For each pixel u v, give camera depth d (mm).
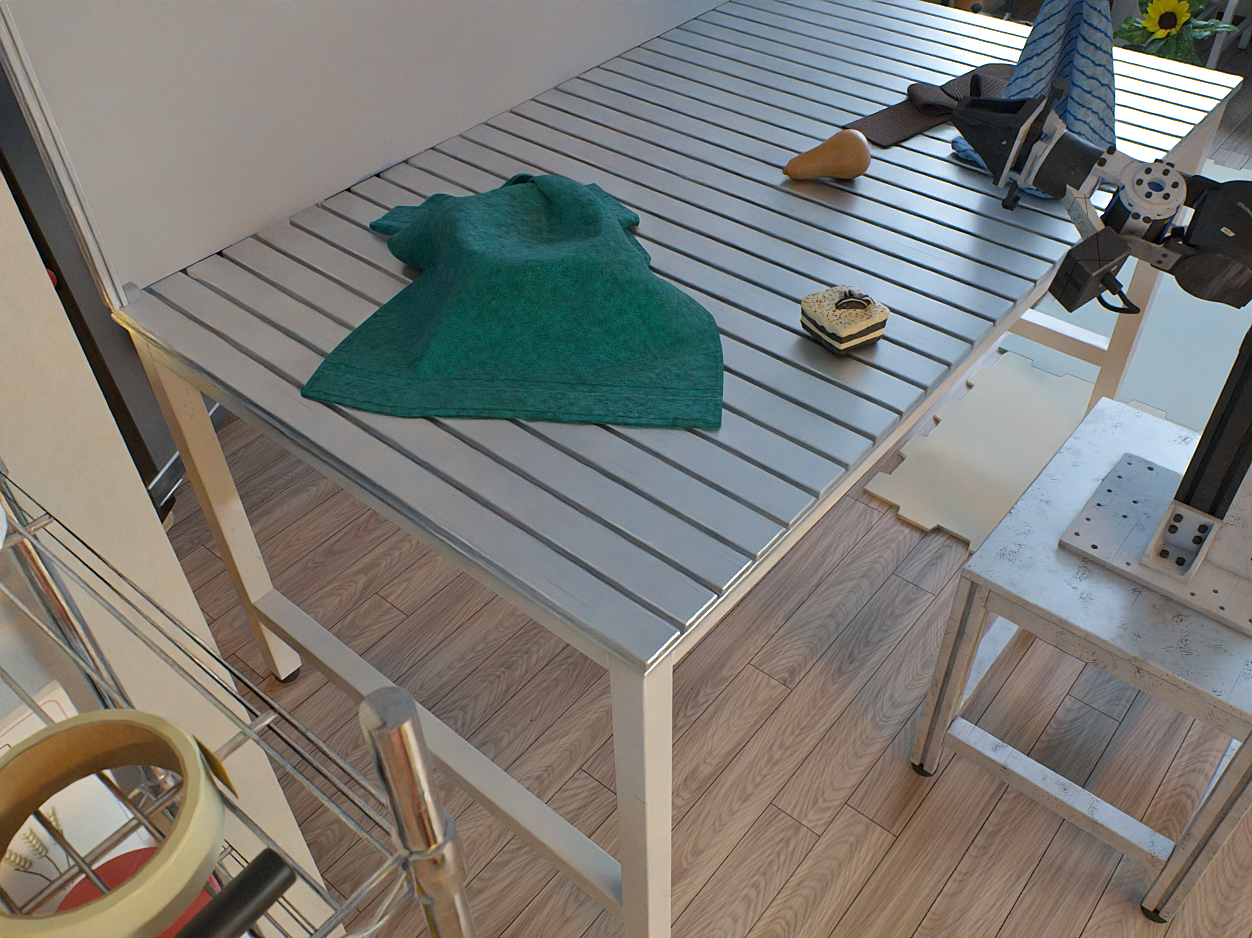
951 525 2087
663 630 961
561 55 1786
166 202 1360
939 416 2324
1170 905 1485
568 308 1234
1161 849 1461
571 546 1038
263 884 384
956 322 1290
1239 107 3388
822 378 1227
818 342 1277
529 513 1072
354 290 1380
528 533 1069
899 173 1561
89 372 671
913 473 2196
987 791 1683
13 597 507
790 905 1558
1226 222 960
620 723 1050
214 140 1374
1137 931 1519
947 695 1554
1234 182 975
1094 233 983
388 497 1111
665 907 1322
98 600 505
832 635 1912
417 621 1958
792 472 1106
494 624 1948
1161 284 2669
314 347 1291
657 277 1276
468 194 1546
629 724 1038
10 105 1583
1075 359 2458
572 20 1771
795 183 1547
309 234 1494
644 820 1139
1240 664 1273
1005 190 1517
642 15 1898
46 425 664
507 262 1220
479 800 1479
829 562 2038
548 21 1731
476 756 1495
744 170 1579
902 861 1602
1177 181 966
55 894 406
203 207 1402
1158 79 1769
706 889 1578
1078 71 1485
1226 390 1240
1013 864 1595
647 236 1453
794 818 1657
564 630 1021
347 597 2003
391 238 1389
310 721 1806
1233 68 3599
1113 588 1362
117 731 423
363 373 1238
